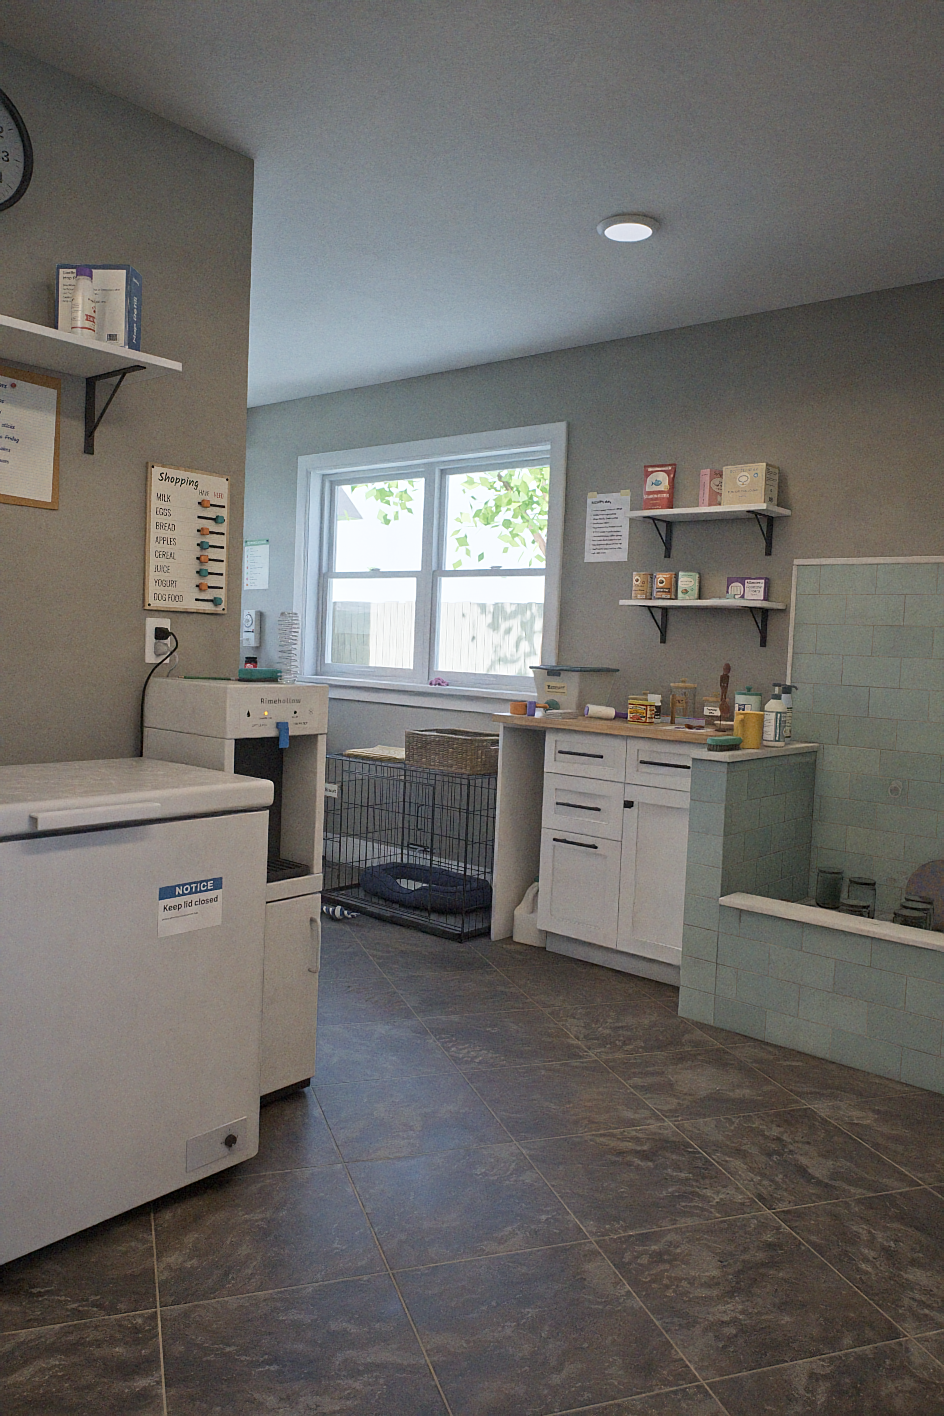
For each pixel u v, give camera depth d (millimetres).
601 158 2706
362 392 5267
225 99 2486
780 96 2370
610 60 2254
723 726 3706
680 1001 3342
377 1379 1648
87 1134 1943
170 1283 1869
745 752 3293
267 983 2526
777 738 3507
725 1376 1688
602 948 3843
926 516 3496
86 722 2538
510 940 4121
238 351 2801
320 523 5609
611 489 4307
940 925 3365
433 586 5092
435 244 3340
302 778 2646
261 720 2459
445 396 4900
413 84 2384
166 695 2542
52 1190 1897
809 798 3727
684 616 4095
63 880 1873
